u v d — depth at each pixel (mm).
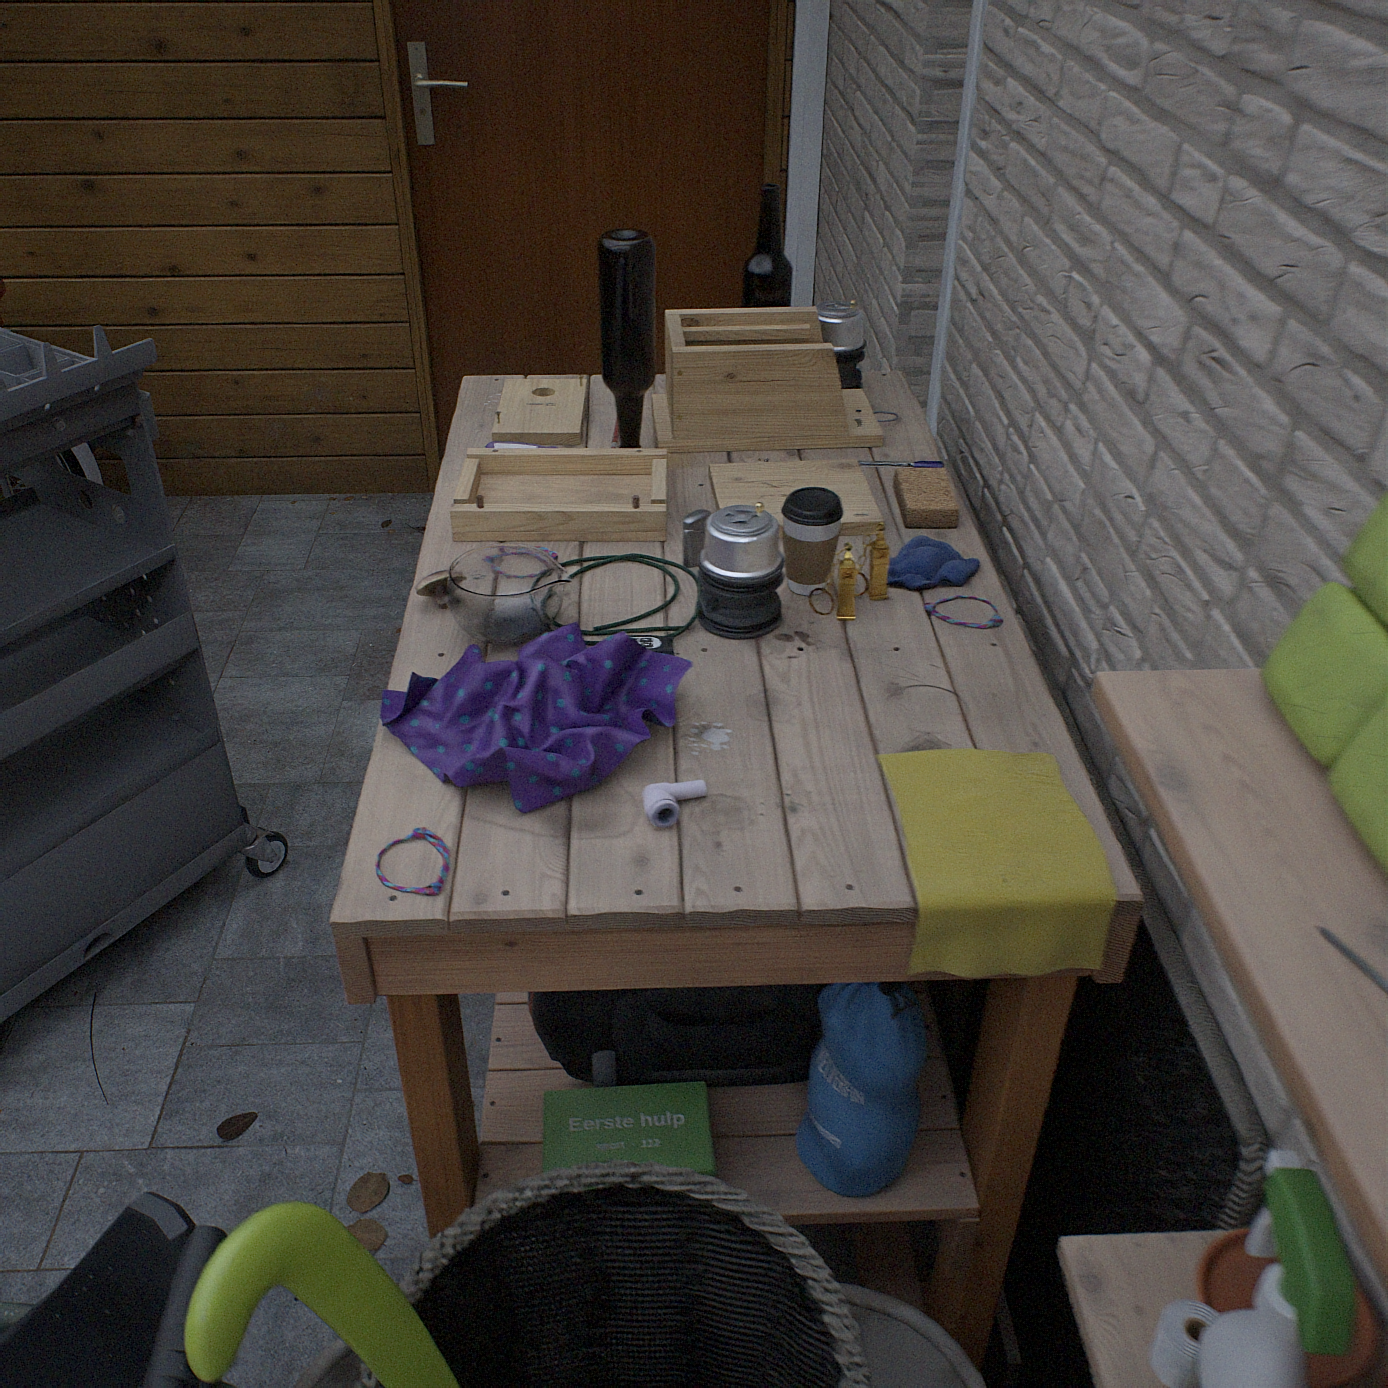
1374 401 895
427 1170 1318
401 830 1162
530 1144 1440
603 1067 1456
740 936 1119
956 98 2264
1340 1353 680
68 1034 2275
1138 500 1314
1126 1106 1333
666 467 1655
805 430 1778
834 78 3156
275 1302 1886
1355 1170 558
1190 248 1178
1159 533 1261
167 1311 1035
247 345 3648
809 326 1830
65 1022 2296
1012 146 1714
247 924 2488
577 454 1684
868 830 1165
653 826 1168
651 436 1824
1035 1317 1660
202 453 3822
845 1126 1335
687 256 3599
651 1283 1077
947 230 2385
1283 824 736
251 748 2923
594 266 3604
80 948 2227
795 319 1832
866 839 1156
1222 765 778
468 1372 1035
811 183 3419
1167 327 1231
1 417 1738
